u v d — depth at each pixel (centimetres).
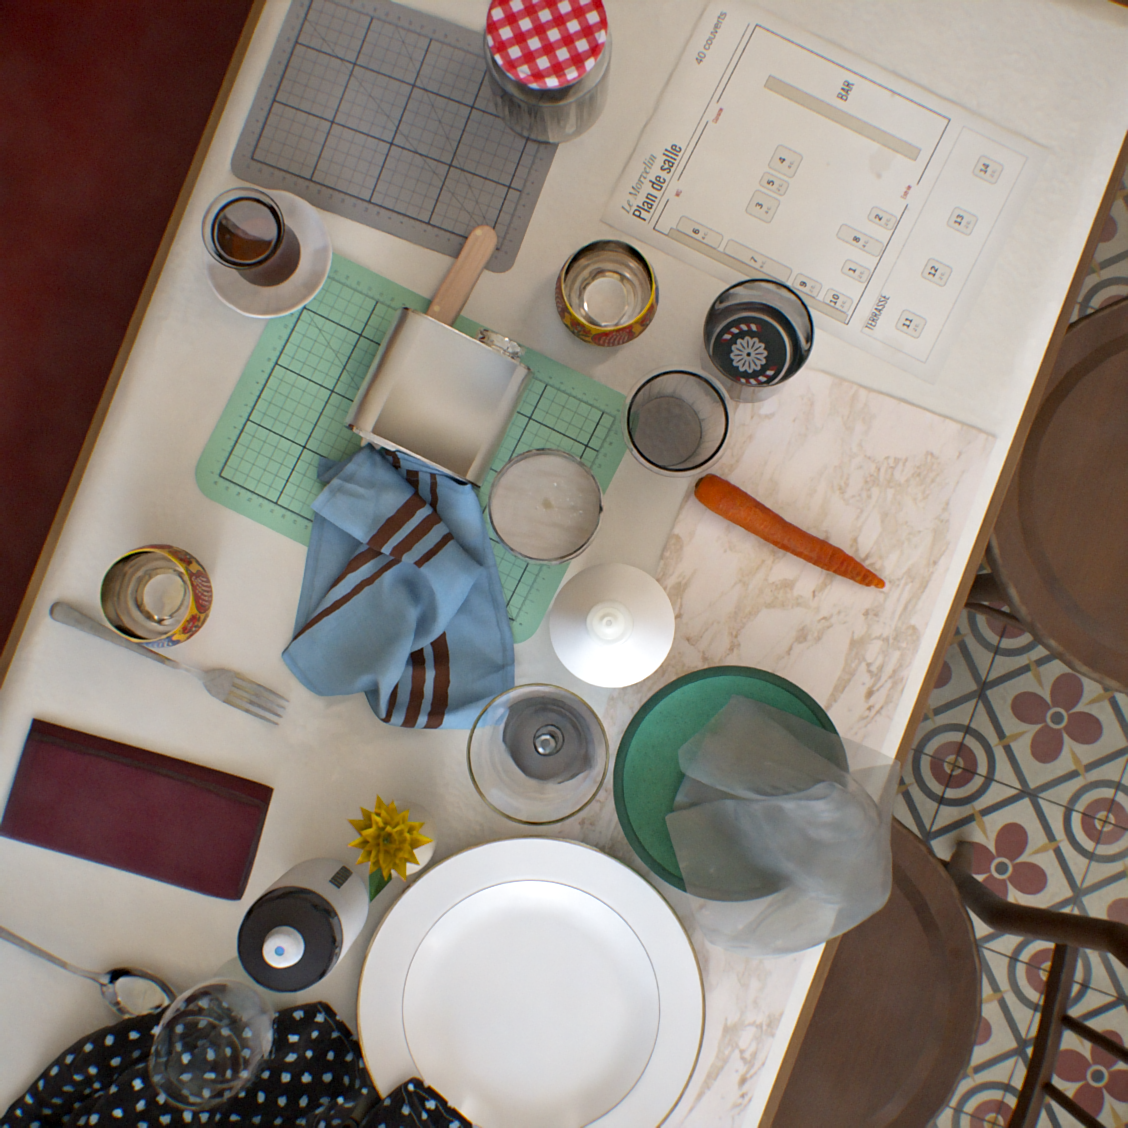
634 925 127.1
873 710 129.6
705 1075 128.9
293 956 108.9
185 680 129.9
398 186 130.6
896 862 158.3
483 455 124.7
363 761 129.7
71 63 160.4
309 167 130.7
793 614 129.8
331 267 130.5
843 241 130.7
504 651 129.3
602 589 107.2
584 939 128.4
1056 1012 142.3
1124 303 159.8
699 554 130.0
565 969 128.3
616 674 108.4
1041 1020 144.9
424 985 127.9
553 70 114.9
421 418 123.2
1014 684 204.7
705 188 130.8
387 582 127.9
